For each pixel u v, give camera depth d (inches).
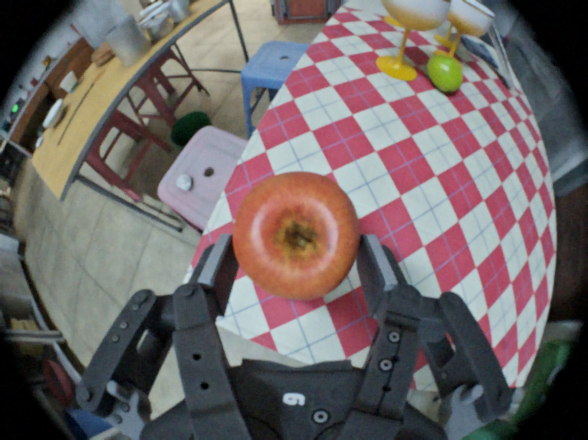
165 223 35.47
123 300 38.24
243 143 24.10
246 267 3.78
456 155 10.41
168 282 38.61
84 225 44.27
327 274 3.49
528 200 9.18
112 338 2.09
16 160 64.82
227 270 3.99
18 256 40.41
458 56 13.11
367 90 11.96
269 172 10.93
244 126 46.14
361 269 4.35
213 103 49.17
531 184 9.42
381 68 12.33
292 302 9.28
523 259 8.34
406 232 9.61
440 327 2.65
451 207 9.70
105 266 40.62
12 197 62.54
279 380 1.99
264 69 27.52
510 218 9.11
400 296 2.87
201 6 19.45
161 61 32.81
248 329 9.10
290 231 3.81
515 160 10.00
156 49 16.53
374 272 3.55
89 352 34.94
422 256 9.26
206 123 41.09
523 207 9.14
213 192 22.90
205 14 18.70
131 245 41.29
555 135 19.93
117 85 15.58
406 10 6.64
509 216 9.15
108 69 17.71
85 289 39.55
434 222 9.60
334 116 11.55
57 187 13.05
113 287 39.16
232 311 9.36
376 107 11.56
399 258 9.35
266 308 9.29
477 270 8.72
